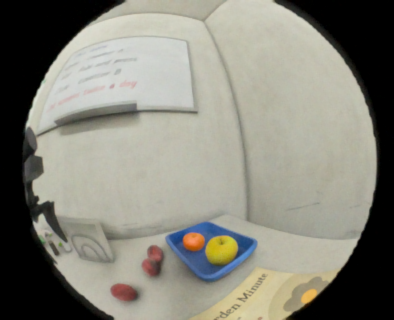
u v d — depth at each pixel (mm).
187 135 489
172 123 461
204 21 638
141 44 361
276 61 325
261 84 456
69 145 245
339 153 187
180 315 57
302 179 355
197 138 510
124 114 370
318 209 268
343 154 168
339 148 185
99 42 195
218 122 569
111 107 296
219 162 556
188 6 333
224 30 497
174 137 463
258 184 573
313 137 293
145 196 398
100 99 303
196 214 487
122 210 350
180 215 454
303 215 333
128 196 367
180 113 479
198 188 499
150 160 416
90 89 268
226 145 582
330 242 93
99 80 285
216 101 575
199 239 283
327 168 245
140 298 83
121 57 320
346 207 129
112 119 346
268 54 340
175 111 469
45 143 145
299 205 359
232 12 301
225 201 562
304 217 326
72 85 198
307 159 330
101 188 318
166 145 447
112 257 188
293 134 377
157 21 390
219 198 546
